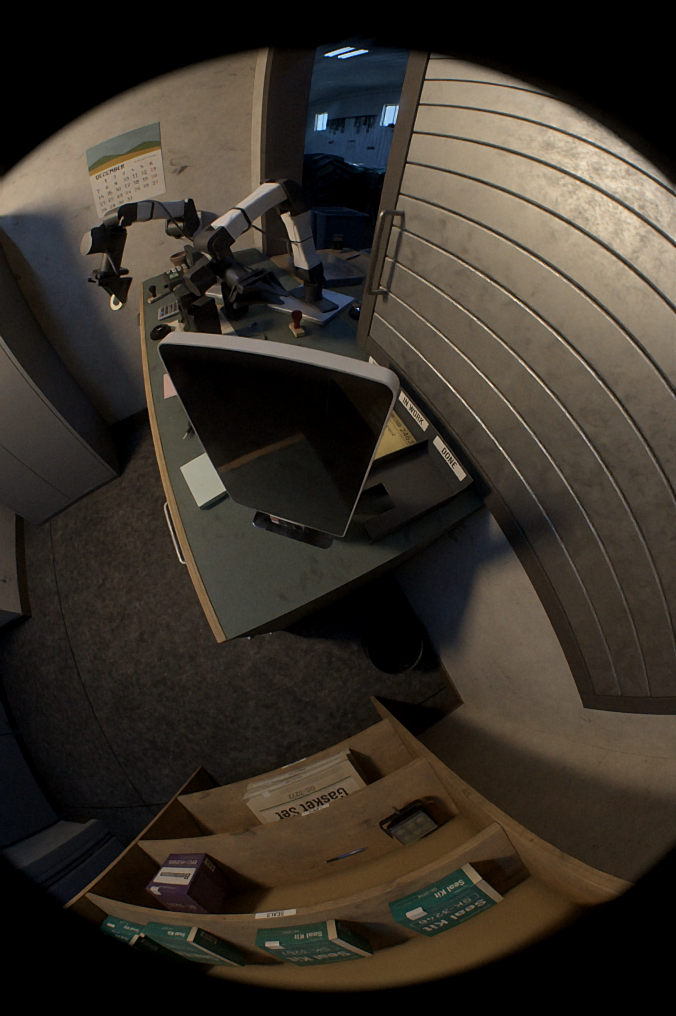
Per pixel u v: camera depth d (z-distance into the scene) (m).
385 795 0.506
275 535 0.519
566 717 0.506
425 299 0.439
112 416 1.508
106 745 0.947
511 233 0.215
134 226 0.613
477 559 0.722
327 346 0.721
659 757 0.170
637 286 0.117
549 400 0.331
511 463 0.460
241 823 0.673
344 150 4.874
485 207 0.211
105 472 1.416
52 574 1.258
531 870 0.137
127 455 1.597
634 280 0.115
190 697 1.154
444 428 0.585
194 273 0.435
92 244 0.272
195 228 0.493
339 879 0.345
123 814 0.756
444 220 0.284
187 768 0.995
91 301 0.812
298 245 0.559
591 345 0.225
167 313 0.747
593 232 0.117
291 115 0.289
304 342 0.722
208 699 1.163
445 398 0.542
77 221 0.392
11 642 1.018
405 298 0.481
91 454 1.240
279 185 0.344
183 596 1.337
